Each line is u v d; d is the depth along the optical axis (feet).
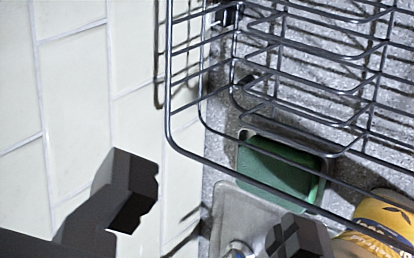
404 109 1.811
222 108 2.213
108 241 0.471
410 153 1.859
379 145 1.909
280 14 1.800
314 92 1.964
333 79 1.906
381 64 1.720
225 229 2.454
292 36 1.926
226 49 2.094
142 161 0.567
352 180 2.020
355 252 1.652
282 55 1.976
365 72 1.834
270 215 2.283
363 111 1.708
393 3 1.632
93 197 0.497
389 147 1.892
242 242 2.429
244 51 2.054
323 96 1.951
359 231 1.572
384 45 1.694
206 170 2.390
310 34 1.887
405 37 1.721
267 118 2.017
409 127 1.826
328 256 0.625
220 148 2.299
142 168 0.560
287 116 2.063
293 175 2.008
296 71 1.970
